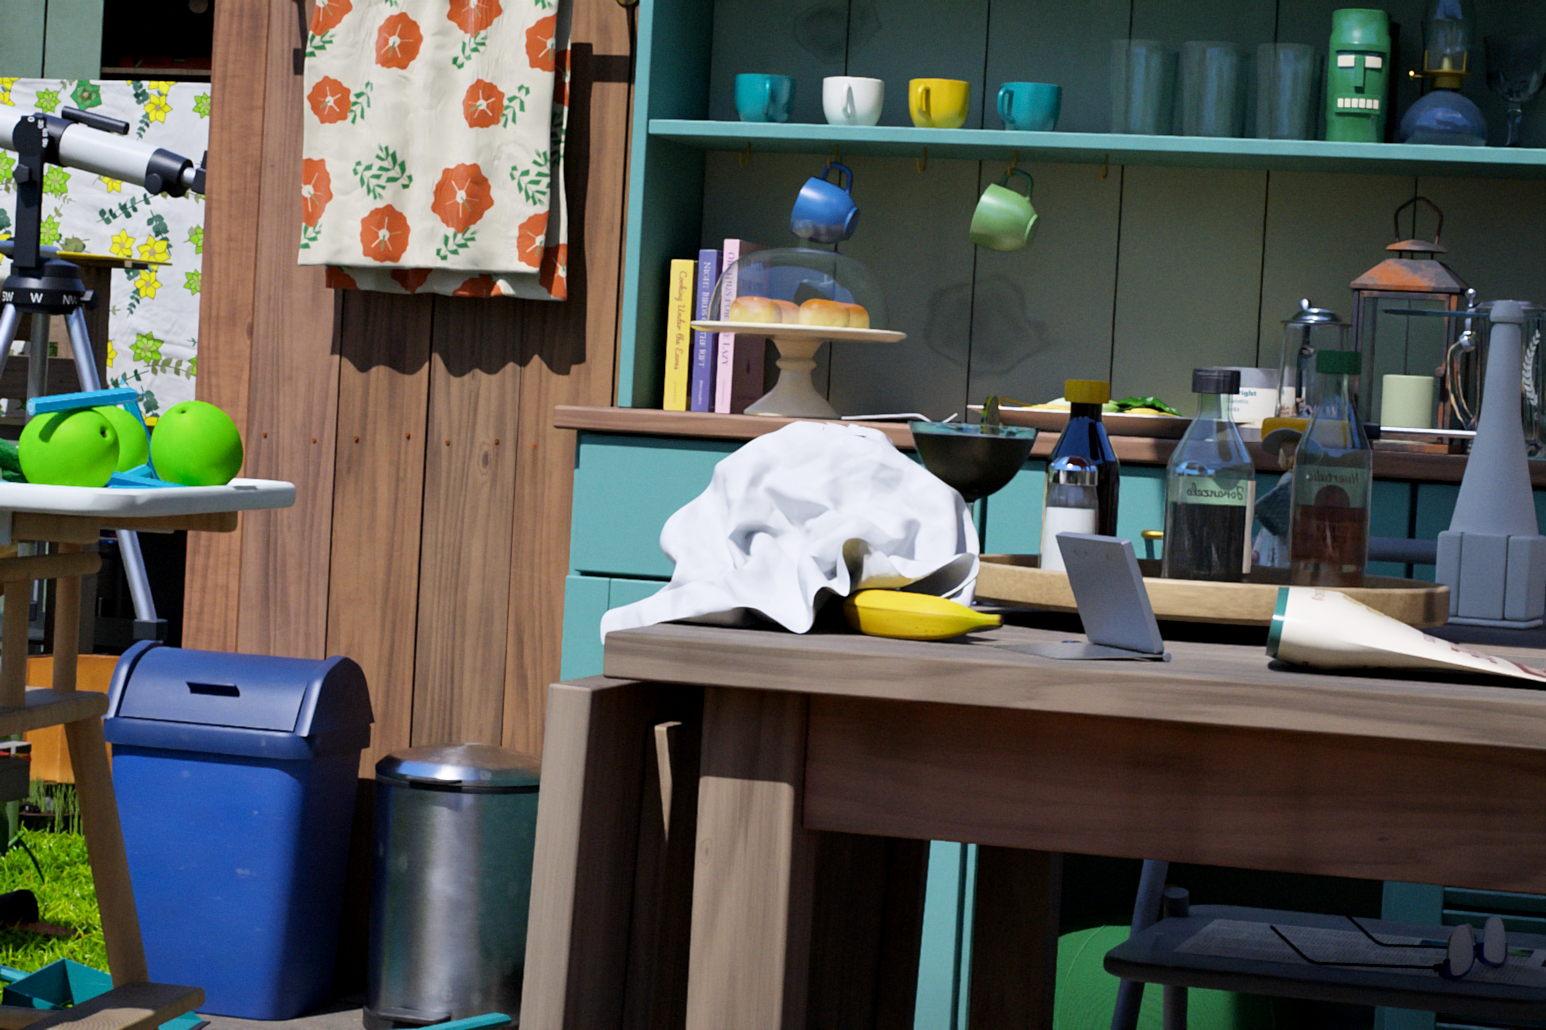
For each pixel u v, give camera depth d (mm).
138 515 2767
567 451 4899
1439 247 4336
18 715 2964
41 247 7105
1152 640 2035
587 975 2091
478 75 4826
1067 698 1967
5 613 2986
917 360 4739
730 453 4358
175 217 7937
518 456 4920
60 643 3155
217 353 5054
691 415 4357
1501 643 2420
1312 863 1988
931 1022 4295
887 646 2045
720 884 2068
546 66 4800
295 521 5019
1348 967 2768
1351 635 1986
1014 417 4325
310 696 4718
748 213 4803
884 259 4750
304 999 4796
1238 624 2223
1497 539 2609
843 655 2004
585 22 4883
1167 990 3037
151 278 7944
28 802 6547
